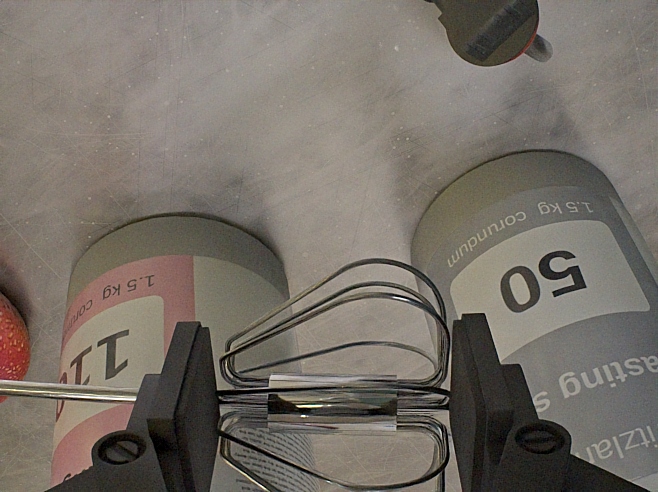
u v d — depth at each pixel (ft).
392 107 0.978
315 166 1.024
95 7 0.836
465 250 0.983
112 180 0.995
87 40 0.861
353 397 0.662
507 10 0.774
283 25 0.884
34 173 0.970
